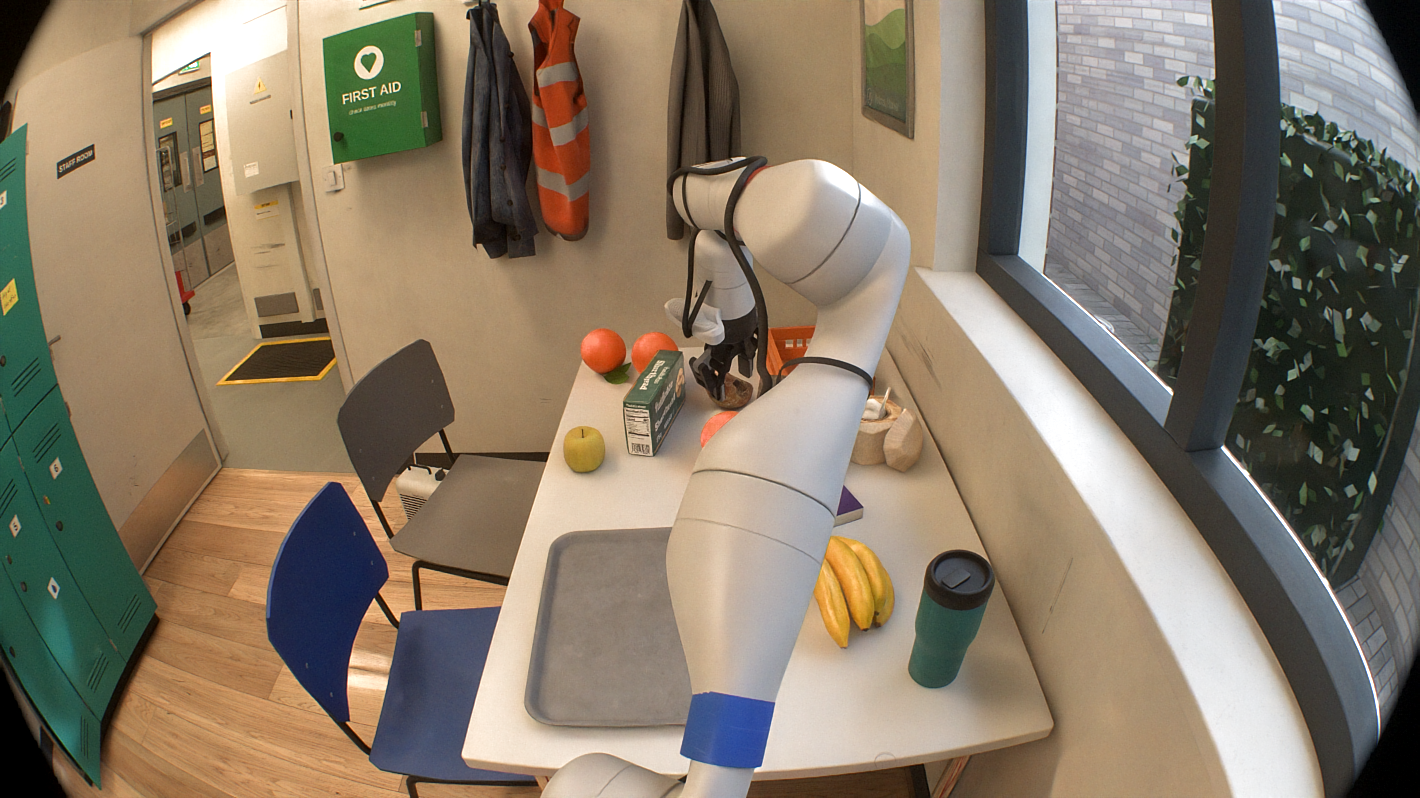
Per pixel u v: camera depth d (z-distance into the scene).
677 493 1.139
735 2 1.716
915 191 1.337
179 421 2.173
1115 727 0.550
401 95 1.687
